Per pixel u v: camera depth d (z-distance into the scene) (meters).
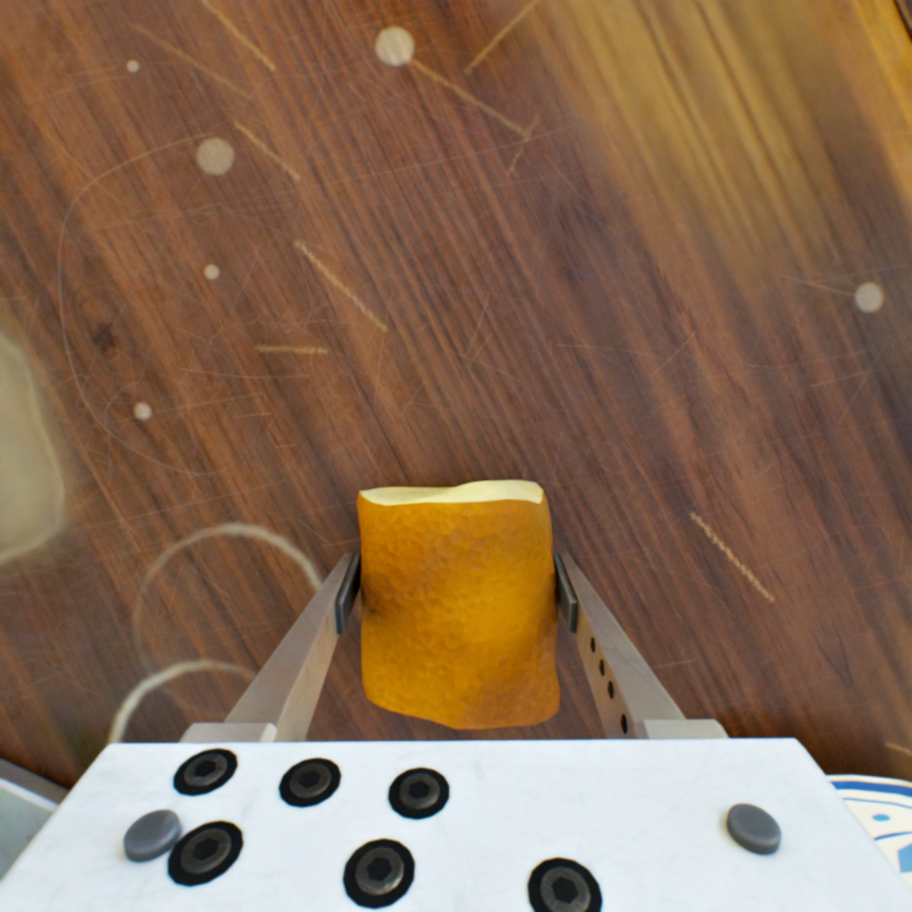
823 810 0.073
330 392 0.204
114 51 0.197
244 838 0.069
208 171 0.200
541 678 0.169
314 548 0.205
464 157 0.203
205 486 0.203
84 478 0.201
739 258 0.209
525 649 0.166
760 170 0.208
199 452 0.202
